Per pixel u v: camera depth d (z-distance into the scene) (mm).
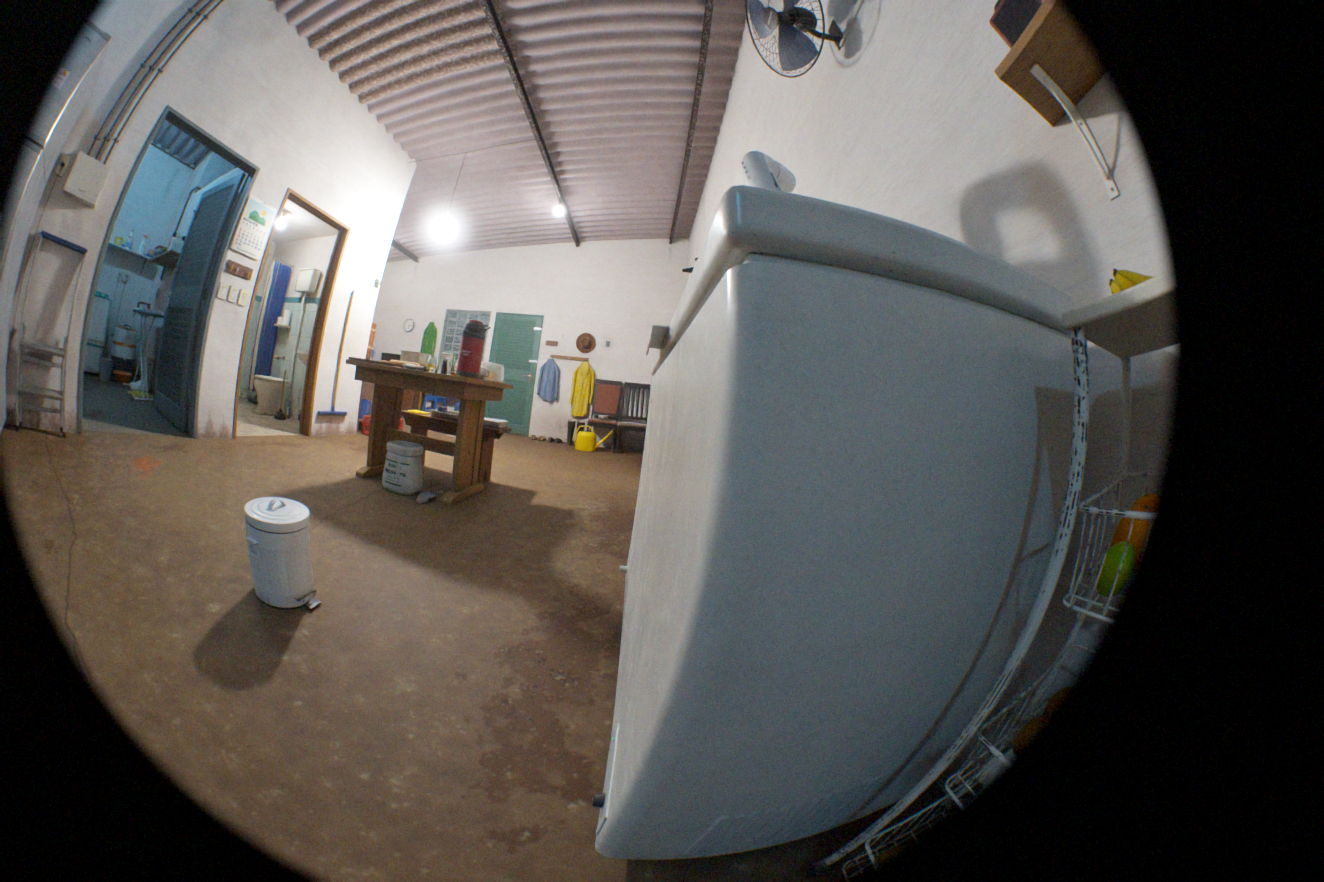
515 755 369
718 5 1697
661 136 3445
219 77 1038
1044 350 154
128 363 1765
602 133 3405
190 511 737
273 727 207
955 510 162
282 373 3473
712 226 280
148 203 1861
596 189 4524
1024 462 146
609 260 6007
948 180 471
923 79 439
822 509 187
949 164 453
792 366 206
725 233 238
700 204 4644
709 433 257
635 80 2641
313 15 1402
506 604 974
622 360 5711
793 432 199
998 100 227
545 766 349
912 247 201
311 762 179
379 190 3223
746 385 215
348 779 184
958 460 169
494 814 209
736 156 2581
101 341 1313
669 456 486
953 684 108
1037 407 149
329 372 2898
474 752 357
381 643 621
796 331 208
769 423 203
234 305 1787
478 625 825
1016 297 172
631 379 5644
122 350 1664
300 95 1844
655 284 5825
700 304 385
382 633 663
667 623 263
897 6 388
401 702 442
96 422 697
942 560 156
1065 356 141
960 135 385
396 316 6485
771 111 1654
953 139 413
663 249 5900
